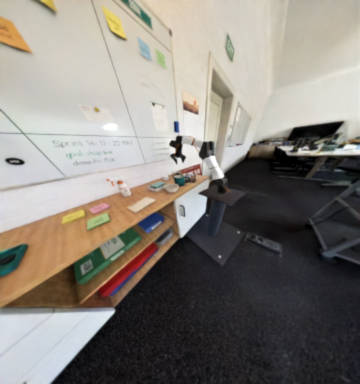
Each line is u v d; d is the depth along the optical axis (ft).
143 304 1.879
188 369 1.299
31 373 0.941
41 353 0.948
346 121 11.248
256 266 2.316
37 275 0.757
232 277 2.158
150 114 2.158
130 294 2.024
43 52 1.062
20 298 0.790
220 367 1.296
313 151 7.276
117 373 1.308
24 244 0.991
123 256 1.661
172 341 1.496
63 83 1.218
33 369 0.943
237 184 7.026
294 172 8.580
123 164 2.091
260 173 9.042
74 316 1.081
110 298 1.746
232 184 7.095
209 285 2.063
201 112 3.563
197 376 1.255
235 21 3.263
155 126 2.344
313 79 10.886
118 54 1.486
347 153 5.455
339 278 2.014
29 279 0.735
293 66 8.799
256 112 11.129
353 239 1.795
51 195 1.493
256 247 2.733
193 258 2.586
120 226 1.192
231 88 4.559
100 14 1.248
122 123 1.825
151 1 1.589
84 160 1.606
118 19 1.369
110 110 1.636
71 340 1.161
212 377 1.243
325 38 6.512
